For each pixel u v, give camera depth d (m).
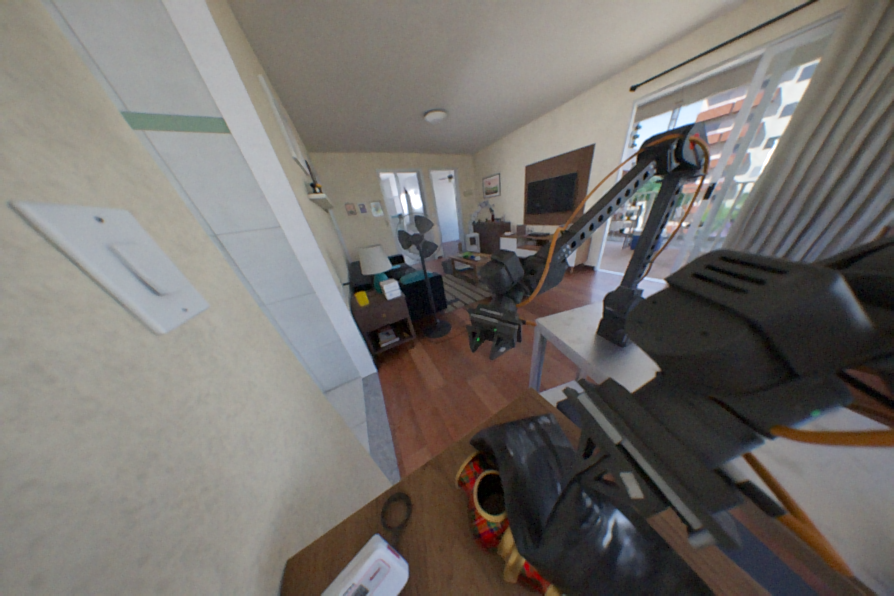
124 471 0.123
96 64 0.608
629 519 0.153
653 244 0.484
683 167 0.402
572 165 2.809
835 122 1.266
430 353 1.701
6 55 0.139
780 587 0.418
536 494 0.194
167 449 0.148
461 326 2.039
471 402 1.218
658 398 0.135
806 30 1.270
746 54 1.472
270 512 0.212
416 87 1.941
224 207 0.860
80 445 0.111
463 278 3.441
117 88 0.639
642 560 0.140
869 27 1.105
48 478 0.098
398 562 0.177
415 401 1.273
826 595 0.513
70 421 0.111
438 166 4.338
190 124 0.738
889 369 0.073
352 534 0.219
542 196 3.322
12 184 0.121
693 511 0.100
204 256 0.257
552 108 2.757
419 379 1.443
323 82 1.700
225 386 0.218
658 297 0.129
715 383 0.102
